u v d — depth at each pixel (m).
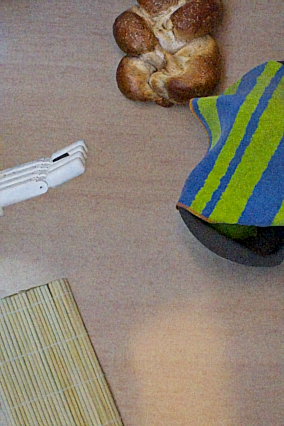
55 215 1.133
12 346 1.068
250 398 1.058
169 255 1.116
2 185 0.747
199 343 1.080
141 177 1.151
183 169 1.155
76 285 1.103
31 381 1.055
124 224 1.130
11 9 1.233
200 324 1.087
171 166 1.157
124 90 1.164
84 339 1.071
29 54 1.210
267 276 1.108
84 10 1.233
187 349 1.077
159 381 1.064
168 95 1.157
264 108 1.041
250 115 1.039
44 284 1.103
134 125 1.176
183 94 1.143
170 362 1.072
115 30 1.165
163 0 1.160
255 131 1.037
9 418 1.039
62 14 1.231
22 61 1.206
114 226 1.129
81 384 1.053
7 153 1.161
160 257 1.115
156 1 1.161
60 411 1.043
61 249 1.118
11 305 1.084
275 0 1.241
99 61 1.207
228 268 1.111
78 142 0.781
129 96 1.164
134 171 1.154
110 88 1.194
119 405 1.054
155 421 1.048
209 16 1.155
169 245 1.121
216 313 1.092
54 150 1.163
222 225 1.074
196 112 1.102
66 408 1.045
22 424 1.037
